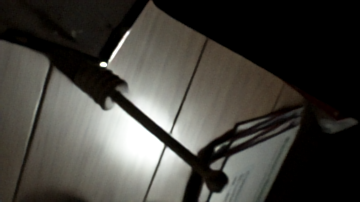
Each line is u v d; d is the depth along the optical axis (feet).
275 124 2.359
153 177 2.042
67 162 1.712
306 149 2.734
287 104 2.389
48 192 1.725
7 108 1.463
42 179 1.680
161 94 1.831
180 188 2.190
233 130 2.220
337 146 6.193
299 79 0.240
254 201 2.541
